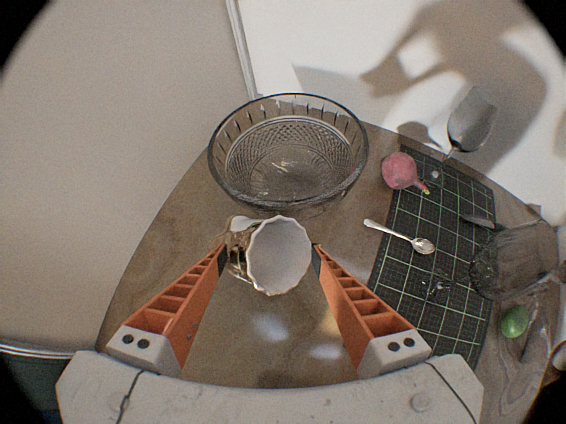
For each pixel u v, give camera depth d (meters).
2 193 0.070
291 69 0.419
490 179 0.360
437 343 0.233
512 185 0.317
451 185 0.360
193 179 0.426
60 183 0.169
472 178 0.364
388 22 0.225
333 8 0.245
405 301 0.276
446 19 0.156
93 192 0.234
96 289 0.270
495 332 0.209
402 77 0.313
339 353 0.256
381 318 0.070
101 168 0.236
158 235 0.371
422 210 0.342
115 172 0.265
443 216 0.332
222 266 0.136
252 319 0.291
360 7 0.222
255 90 0.517
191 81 0.332
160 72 0.259
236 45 0.382
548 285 0.196
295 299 0.301
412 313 0.265
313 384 0.236
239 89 0.480
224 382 0.244
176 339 0.058
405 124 0.407
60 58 0.087
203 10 0.245
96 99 0.178
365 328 0.063
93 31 0.107
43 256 0.153
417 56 0.255
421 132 0.399
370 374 0.051
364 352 0.059
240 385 0.241
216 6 0.261
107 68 0.167
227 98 0.457
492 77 0.182
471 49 0.172
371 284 0.296
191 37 0.268
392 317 0.070
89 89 0.158
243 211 0.377
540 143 0.179
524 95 0.149
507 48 0.112
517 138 0.227
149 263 0.345
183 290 0.086
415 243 0.315
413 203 0.351
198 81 0.349
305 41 0.337
